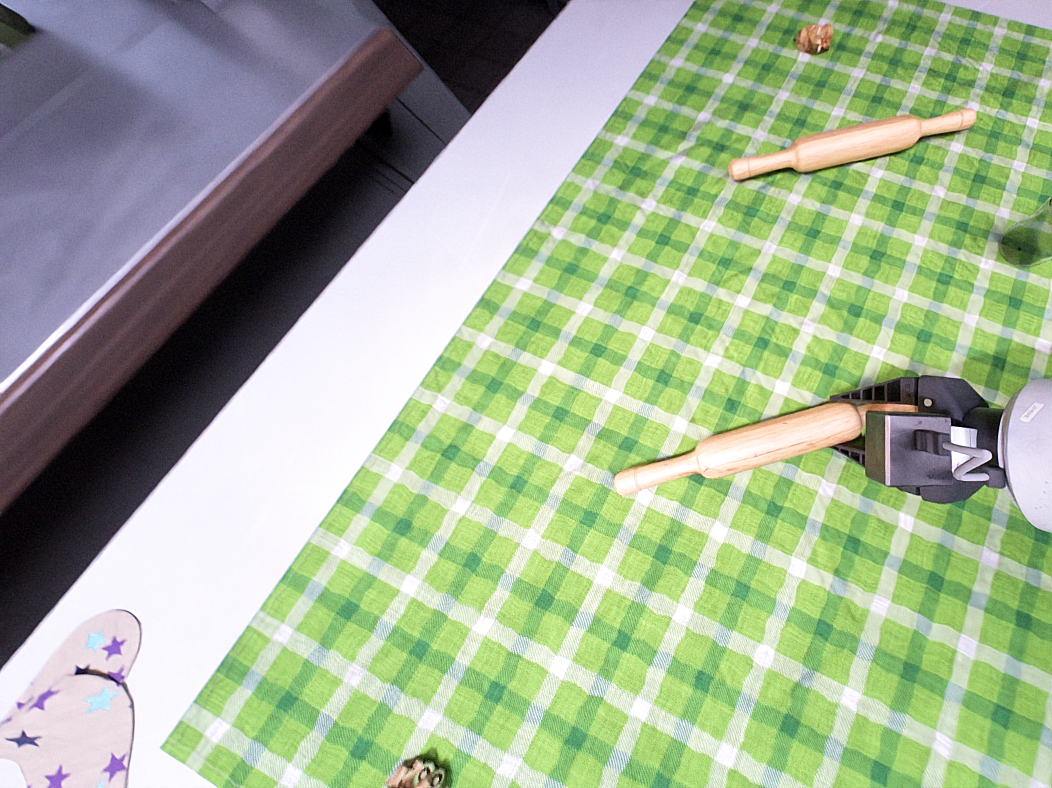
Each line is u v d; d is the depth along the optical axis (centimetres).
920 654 32.2
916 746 30.4
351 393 39.3
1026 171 46.4
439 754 30.6
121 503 58.0
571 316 41.5
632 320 41.2
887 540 34.7
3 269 34.9
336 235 68.7
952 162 46.9
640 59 52.5
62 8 52.3
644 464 36.9
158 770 30.5
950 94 50.0
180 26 44.0
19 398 31.7
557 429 37.9
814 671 31.9
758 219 44.8
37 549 52.4
